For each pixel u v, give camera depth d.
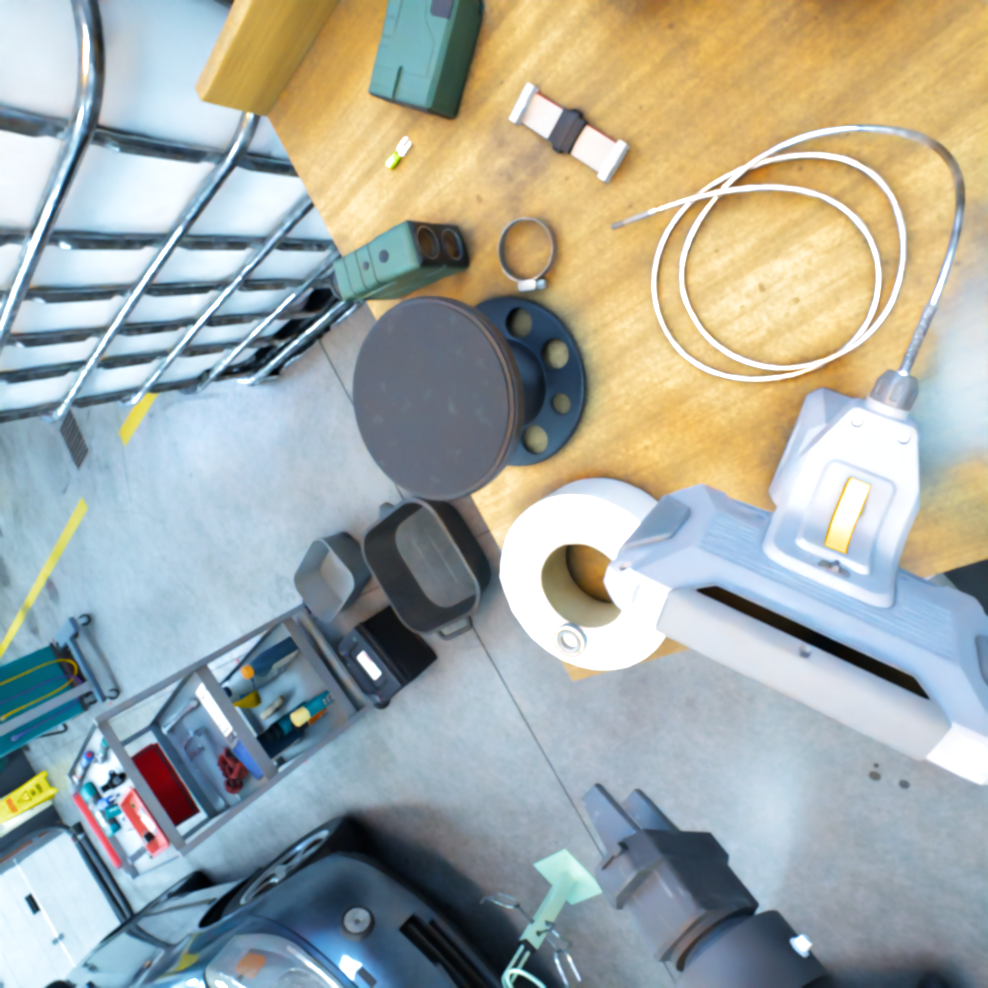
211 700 1.867
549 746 1.830
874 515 0.258
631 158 0.421
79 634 4.047
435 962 1.820
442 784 2.186
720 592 0.226
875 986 1.462
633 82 0.402
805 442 0.350
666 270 0.435
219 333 1.458
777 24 0.347
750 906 0.356
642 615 0.240
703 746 1.533
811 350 0.398
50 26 0.565
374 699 2.119
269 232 1.098
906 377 0.256
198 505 2.521
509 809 2.027
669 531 0.257
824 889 1.459
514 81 0.447
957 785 1.206
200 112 0.729
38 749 6.279
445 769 2.146
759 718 1.422
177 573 2.830
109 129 0.675
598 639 0.505
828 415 0.353
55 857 6.628
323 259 1.328
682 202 0.404
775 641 0.210
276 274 1.291
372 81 0.469
